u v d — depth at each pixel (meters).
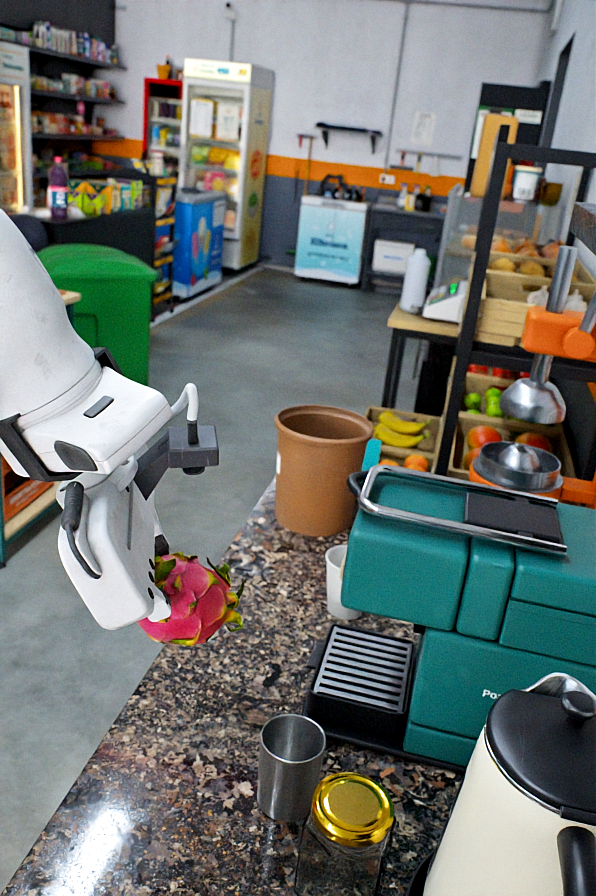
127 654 2.249
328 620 0.988
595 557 0.698
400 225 7.589
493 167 1.333
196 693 0.837
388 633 0.975
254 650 0.916
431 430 2.738
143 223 5.364
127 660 2.225
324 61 7.727
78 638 2.294
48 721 1.974
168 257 5.913
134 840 0.661
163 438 0.562
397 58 7.566
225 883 0.632
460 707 0.733
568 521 0.762
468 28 7.337
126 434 0.470
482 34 7.327
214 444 0.546
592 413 1.676
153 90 7.644
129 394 0.494
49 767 1.838
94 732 1.956
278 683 0.866
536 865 0.485
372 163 7.961
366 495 0.729
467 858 0.528
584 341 0.889
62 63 7.759
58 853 0.642
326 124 7.662
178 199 6.184
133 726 0.783
